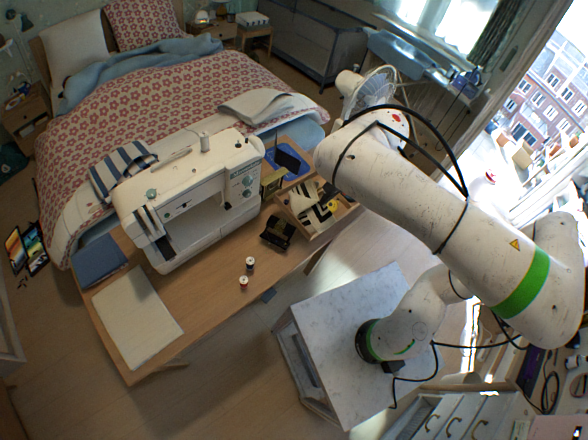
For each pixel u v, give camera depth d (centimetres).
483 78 171.4
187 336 67.3
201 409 112.3
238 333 136.7
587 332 72.7
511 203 230.3
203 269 78.0
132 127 124.5
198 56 164.6
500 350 130.6
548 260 25.1
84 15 130.6
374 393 69.8
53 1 108.5
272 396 121.7
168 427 103.5
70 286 129.7
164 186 57.2
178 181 58.4
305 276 159.3
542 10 95.6
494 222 29.8
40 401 89.2
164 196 56.1
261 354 132.7
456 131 222.6
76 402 96.8
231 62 159.3
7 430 57.1
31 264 127.9
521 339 78.0
